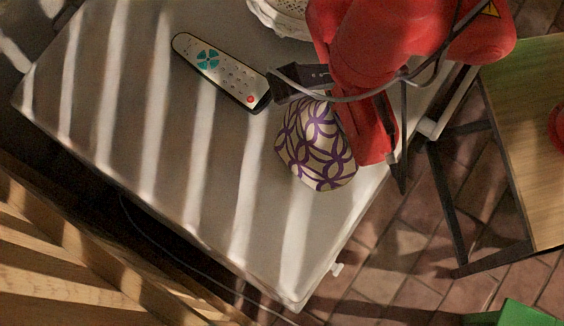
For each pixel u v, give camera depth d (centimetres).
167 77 100.7
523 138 115.3
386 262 177.7
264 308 174.2
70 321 34.7
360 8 52.4
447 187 169.4
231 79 98.1
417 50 54.1
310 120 81.7
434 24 51.5
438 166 171.0
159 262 153.7
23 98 100.3
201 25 103.1
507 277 175.7
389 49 54.1
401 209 181.7
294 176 96.0
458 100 100.5
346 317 173.8
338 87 68.8
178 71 100.9
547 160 114.1
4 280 37.5
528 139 115.2
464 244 165.3
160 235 180.8
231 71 98.5
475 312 173.3
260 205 95.0
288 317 174.1
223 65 98.8
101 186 181.9
